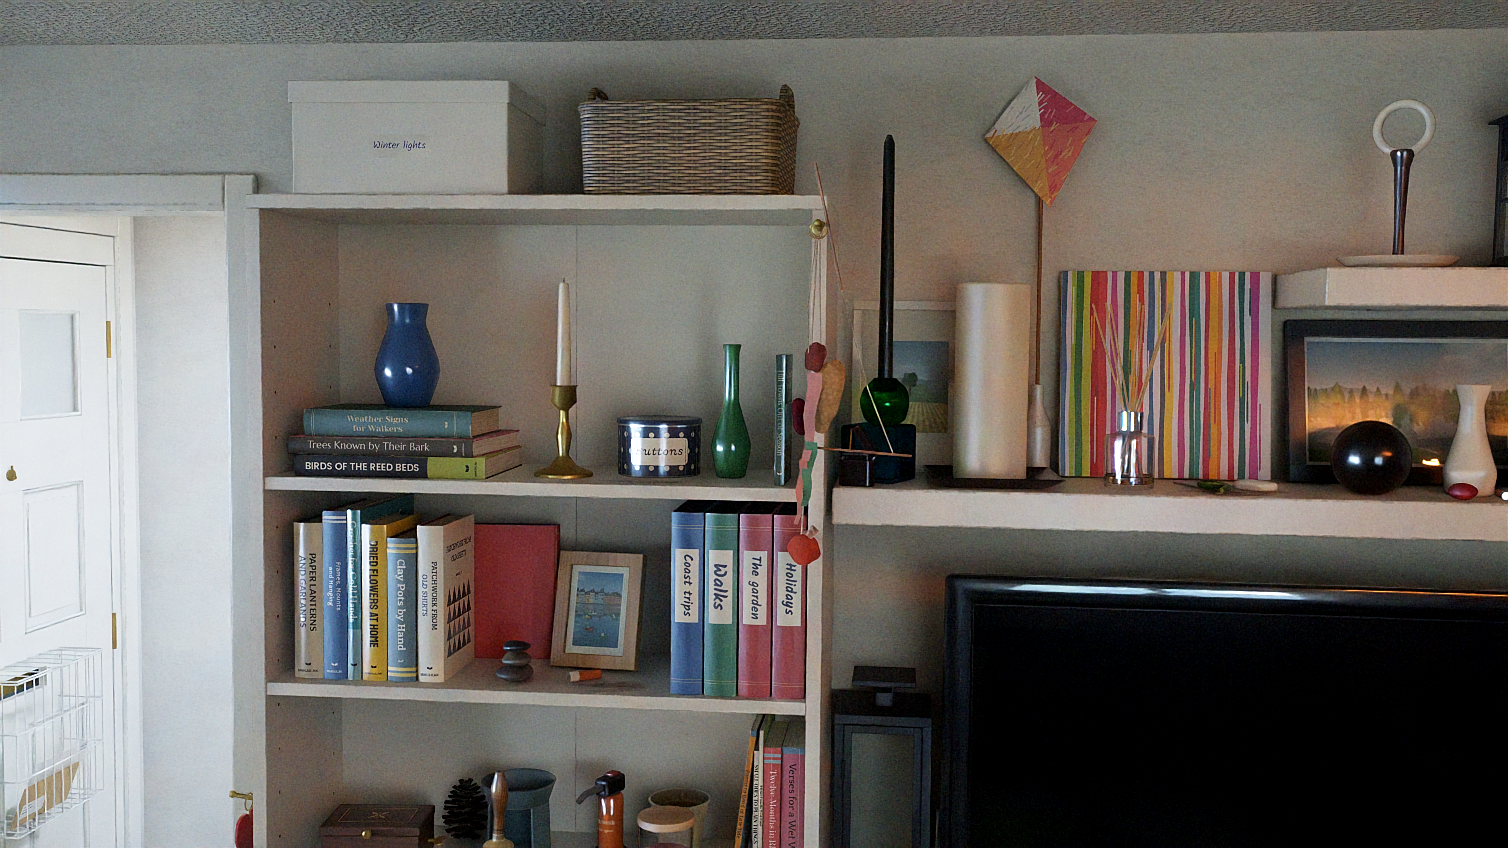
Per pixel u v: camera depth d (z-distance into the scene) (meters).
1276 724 1.900
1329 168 2.032
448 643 1.988
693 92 2.124
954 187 2.092
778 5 1.889
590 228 2.134
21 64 2.236
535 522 2.174
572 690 1.933
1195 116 2.048
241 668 2.247
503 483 1.907
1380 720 1.885
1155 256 2.067
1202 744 1.912
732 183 1.862
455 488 1.915
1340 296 1.793
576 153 2.150
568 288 1.979
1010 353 1.906
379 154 1.904
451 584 1.996
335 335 2.175
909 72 2.088
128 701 3.907
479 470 1.932
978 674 1.939
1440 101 2.010
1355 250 2.036
